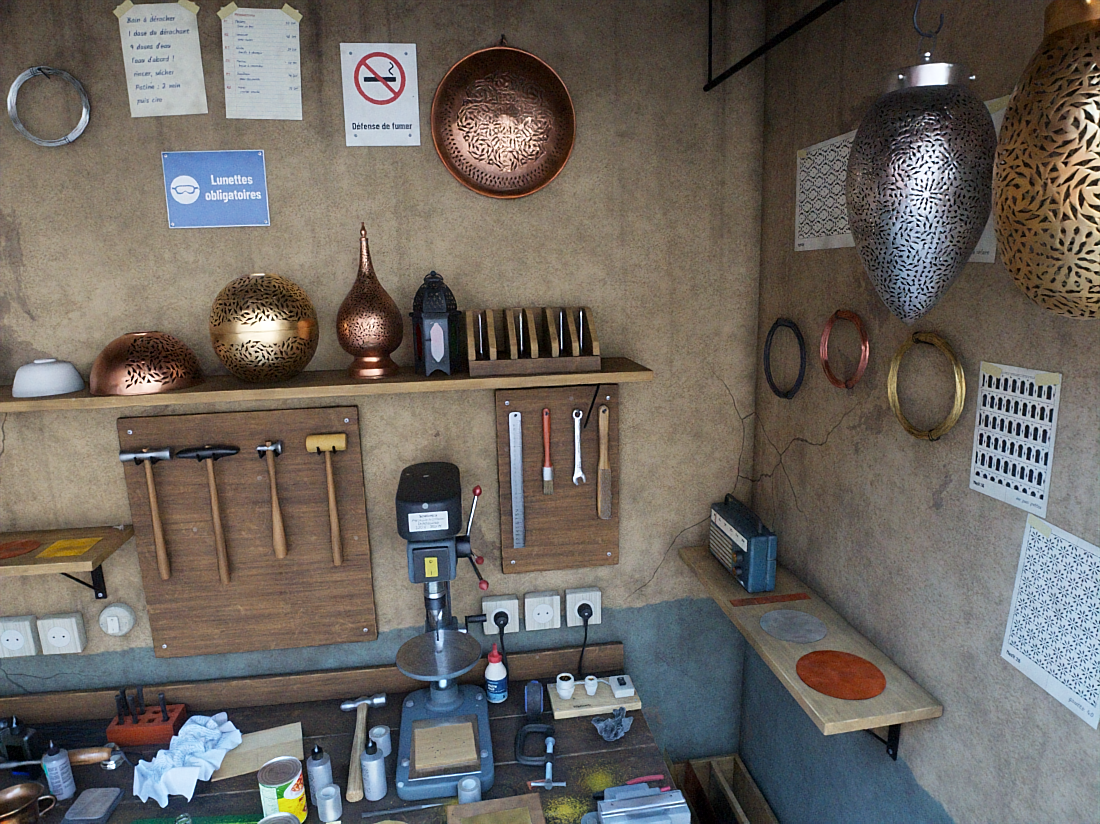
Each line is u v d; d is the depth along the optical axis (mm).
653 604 1678
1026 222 562
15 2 1224
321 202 1382
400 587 1569
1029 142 549
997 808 897
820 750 1375
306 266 1401
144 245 1345
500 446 1521
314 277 1408
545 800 1256
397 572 1561
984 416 902
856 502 1216
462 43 1363
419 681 1596
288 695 1553
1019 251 654
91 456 1408
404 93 1363
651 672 1715
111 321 1363
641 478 1607
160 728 1409
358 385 1249
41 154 1283
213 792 1279
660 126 1455
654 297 1527
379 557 1547
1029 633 838
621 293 1514
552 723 1476
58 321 1347
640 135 1453
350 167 1377
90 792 1247
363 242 1298
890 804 1141
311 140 1356
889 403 1108
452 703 1485
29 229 1305
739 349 1582
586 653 1648
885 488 1129
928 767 1041
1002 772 888
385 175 1390
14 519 1407
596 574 1638
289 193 1369
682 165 1479
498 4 1359
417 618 1590
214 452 1391
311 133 1353
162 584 1465
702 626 1712
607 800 1093
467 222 1434
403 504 1236
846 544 1254
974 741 940
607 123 1437
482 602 1575
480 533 1573
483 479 1549
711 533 1554
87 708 1486
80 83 1269
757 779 1691
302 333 1261
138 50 1274
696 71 1444
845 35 1161
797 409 1414
